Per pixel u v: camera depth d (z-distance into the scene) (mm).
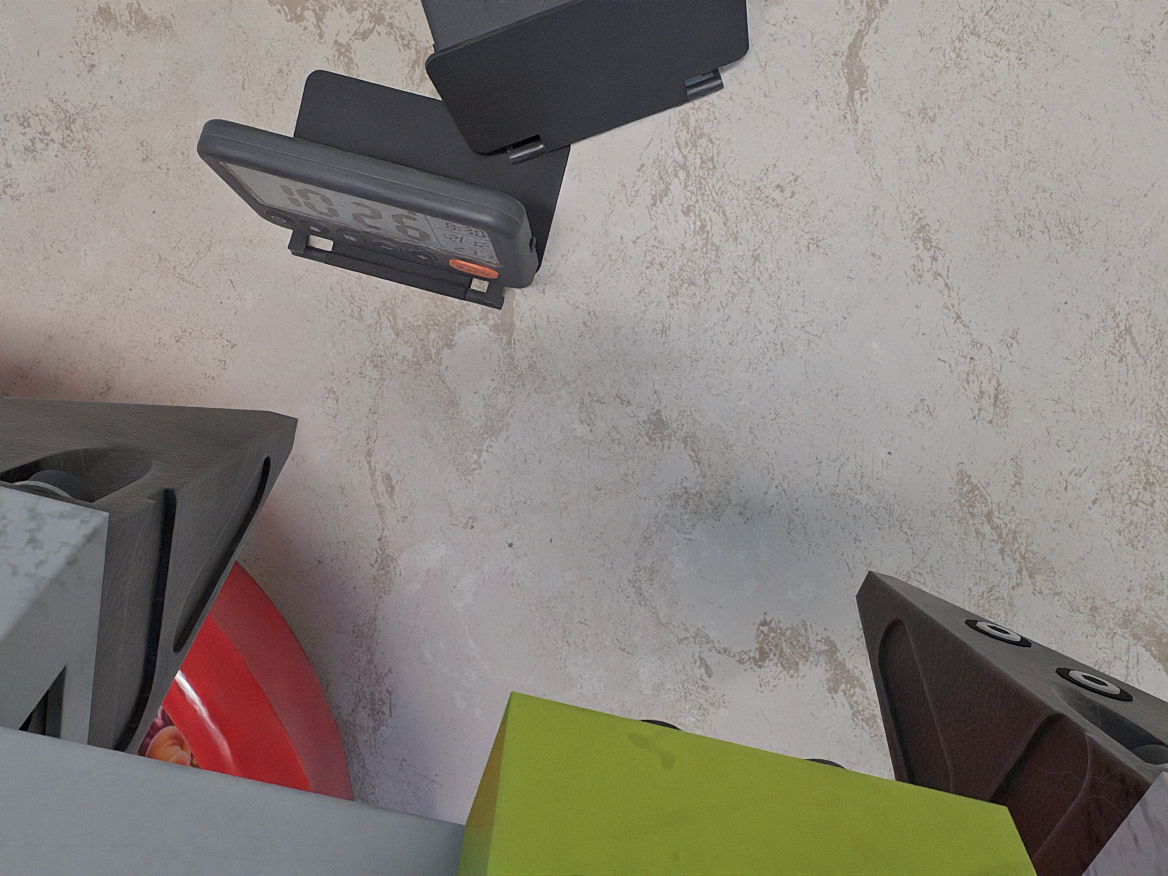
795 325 376
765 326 376
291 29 377
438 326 383
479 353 383
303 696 352
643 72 342
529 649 392
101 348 391
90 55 382
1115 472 374
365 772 400
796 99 369
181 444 101
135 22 380
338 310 385
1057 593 379
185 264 387
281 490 392
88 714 78
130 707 93
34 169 387
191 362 390
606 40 322
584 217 377
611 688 391
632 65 337
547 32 310
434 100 374
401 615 393
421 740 397
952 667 117
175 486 86
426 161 376
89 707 77
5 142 387
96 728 81
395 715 397
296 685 350
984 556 379
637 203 375
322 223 351
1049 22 362
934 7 364
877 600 141
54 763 50
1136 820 83
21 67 384
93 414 103
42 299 391
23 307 392
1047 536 377
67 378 393
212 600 112
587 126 362
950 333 373
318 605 395
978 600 380
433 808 399
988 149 367
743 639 387
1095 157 365
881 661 136
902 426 377
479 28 357
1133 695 114
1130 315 369
